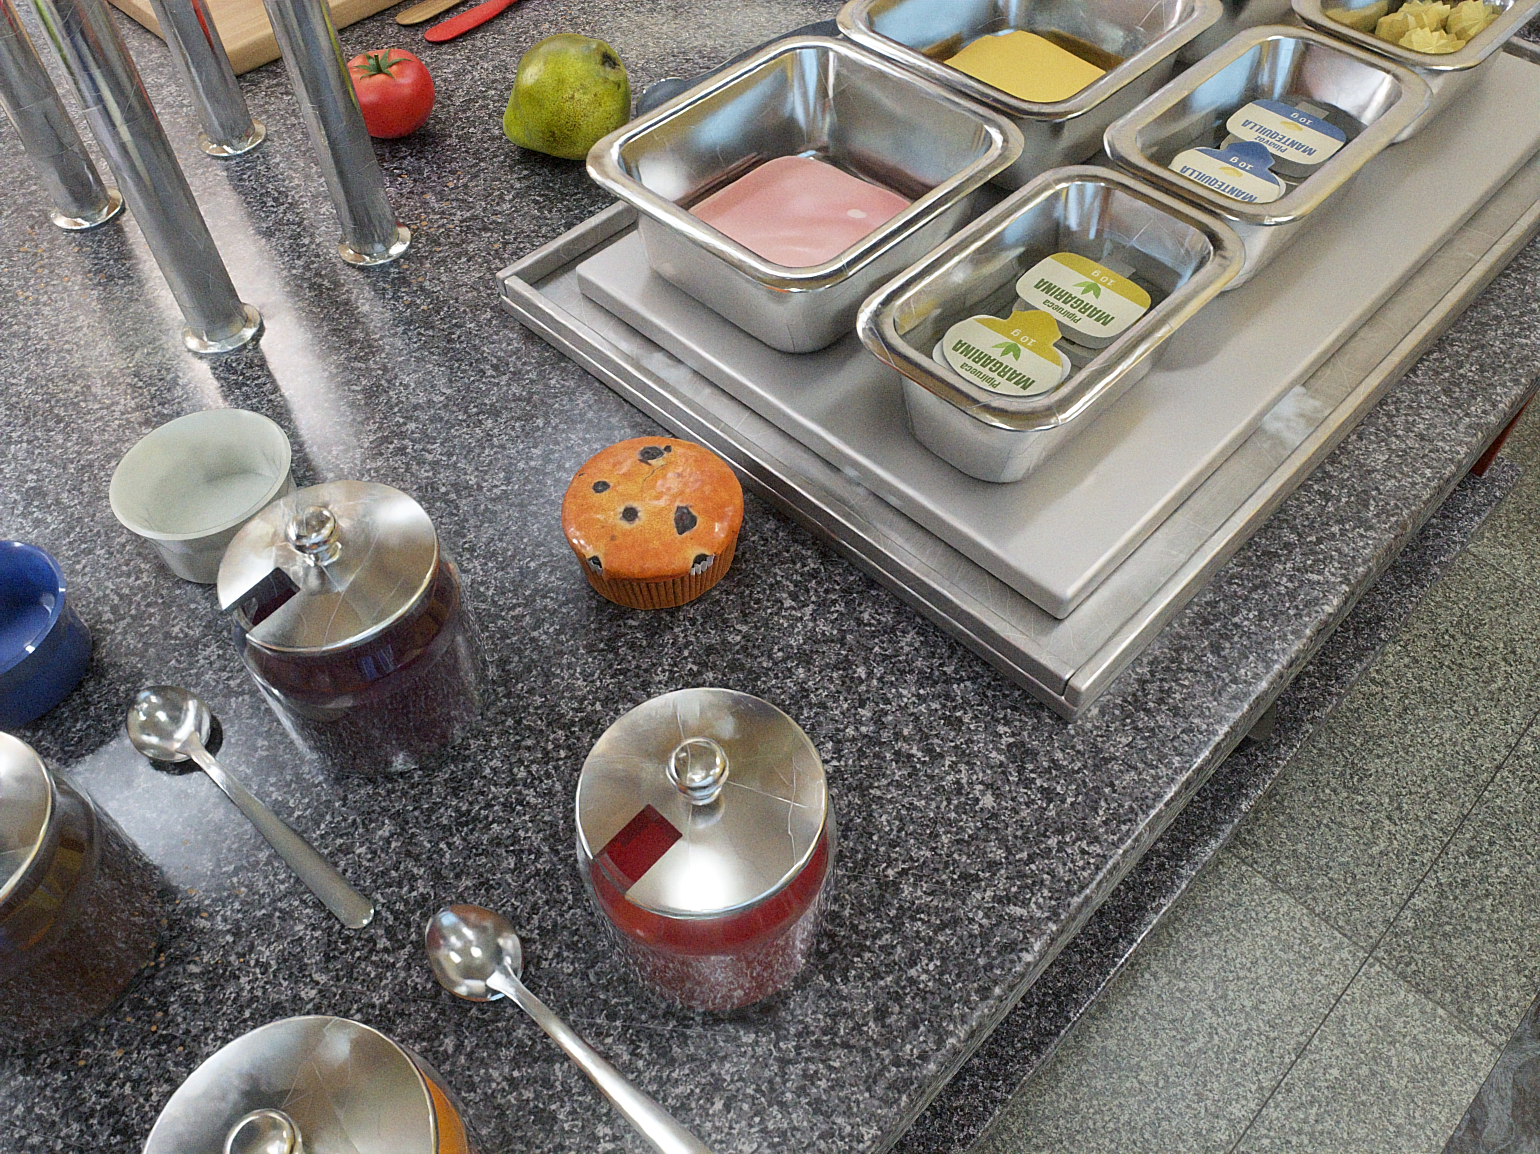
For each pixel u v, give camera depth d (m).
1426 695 1.527
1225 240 0.554
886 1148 0.436
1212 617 0.543
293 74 0.618
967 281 0.562
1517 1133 1.214
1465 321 0.659
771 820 0.388
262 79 0.832
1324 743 1.489
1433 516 1.107
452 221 0.730
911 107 0.641
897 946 0.456
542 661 0.537
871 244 0.557
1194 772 0.498
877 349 0.514
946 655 0.534
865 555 0.551
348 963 0.456
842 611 0.550
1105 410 0.581
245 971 0.455
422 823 0.490
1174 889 0.897
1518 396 0.627
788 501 0.575
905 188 0.672
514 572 0.567
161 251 0.614
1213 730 0.509
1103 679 0.505
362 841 0.486
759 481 0.583
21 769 0.406
